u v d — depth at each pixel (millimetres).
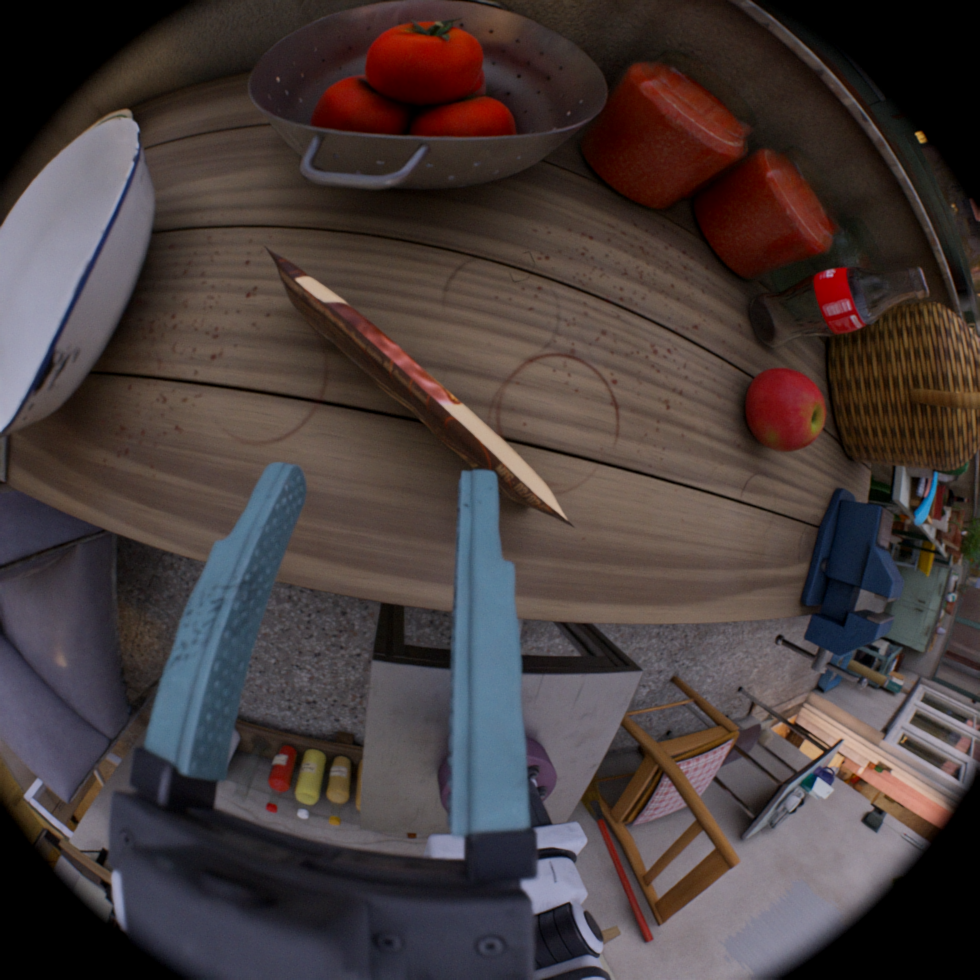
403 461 197
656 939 331
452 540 207
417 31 70
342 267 176
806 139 108
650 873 549
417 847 713
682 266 219
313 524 191
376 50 77
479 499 102
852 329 151
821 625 266
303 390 181
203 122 124
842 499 283
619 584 234
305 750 911
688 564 246
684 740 866
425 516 203
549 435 212
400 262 183
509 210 190
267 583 89
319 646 982
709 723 1132
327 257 173
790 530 275
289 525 105
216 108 123
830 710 1470
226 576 76
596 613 233
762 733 1103
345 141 94
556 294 203
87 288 76
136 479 162
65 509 146
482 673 67
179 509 172
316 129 85
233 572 78
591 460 230
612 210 204
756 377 222
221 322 165
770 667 1483
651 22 71
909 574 1821
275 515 96
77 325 82
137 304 146
